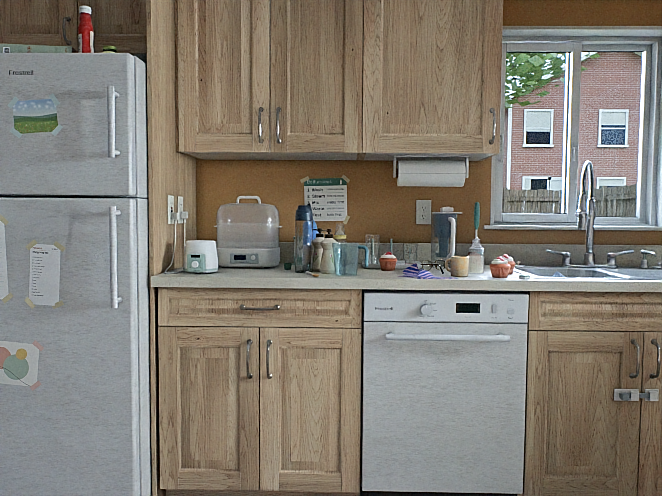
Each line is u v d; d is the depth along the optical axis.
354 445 2.124
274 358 2.112
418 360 2.089
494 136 2.282
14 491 2.008
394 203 2.667
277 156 2.510
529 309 2.080
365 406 2.104
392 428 2.106
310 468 2.141
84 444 1.992
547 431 2.113
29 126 1.927
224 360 2.117
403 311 2.076
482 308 2.069
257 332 2.107
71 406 1.985
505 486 2.110
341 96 2.334
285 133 2.340
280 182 2.673
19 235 1.954
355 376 2.109
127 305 1.960
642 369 2.087
